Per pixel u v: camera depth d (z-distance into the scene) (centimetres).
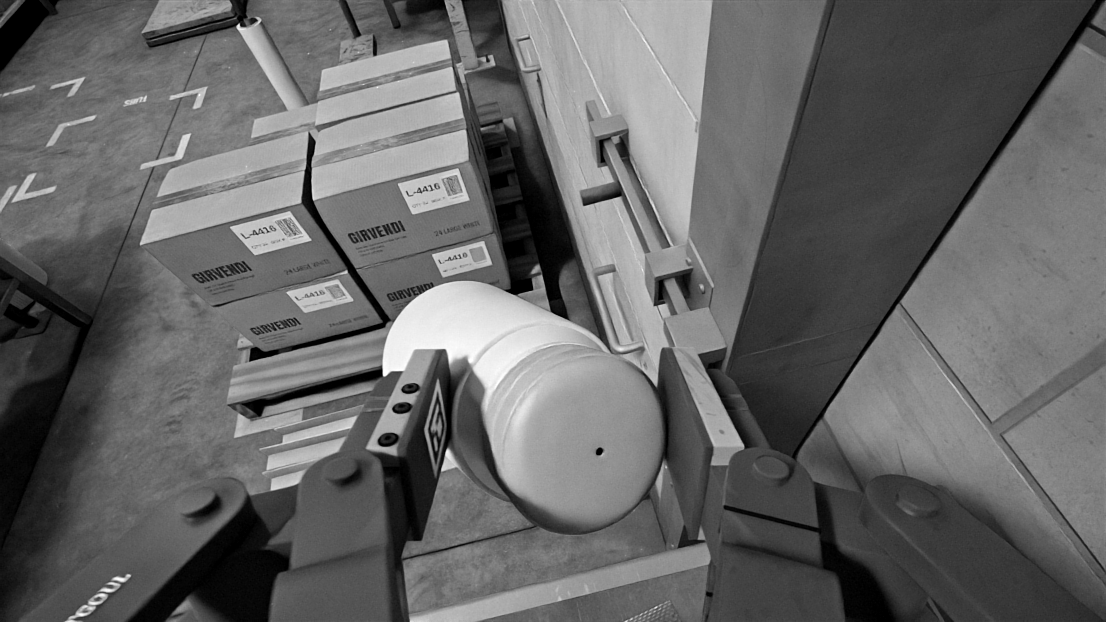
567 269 180.3
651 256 48.1
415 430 9.2
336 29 314.9
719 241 39.2
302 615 5.3
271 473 149.0
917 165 27.3
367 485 7.7
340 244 134.8
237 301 143.7
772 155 26.0
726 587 5.6
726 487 7.6
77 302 209.2
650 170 54.5
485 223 138.8
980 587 6.1
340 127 138.1
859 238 31.4
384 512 7.2
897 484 7.6
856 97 23.0
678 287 47.1
